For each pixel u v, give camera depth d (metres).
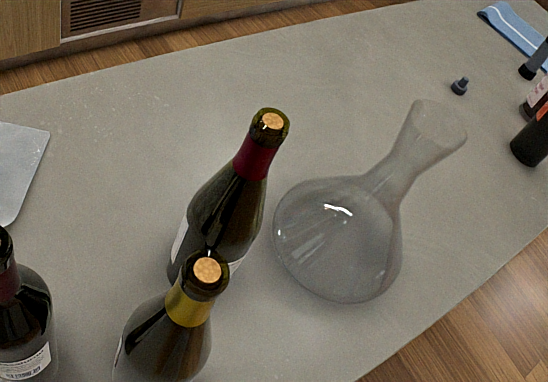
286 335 0.589
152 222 0.662
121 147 0.731
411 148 0.817
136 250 0.634
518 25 1.174
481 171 0.811
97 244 0.631
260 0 2.406
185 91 0.821
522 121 0.922
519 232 0.739
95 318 0.573
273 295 0.620
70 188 0.677
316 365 0.570
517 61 1.065
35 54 2.095
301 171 0.750
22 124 0.733
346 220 0.706
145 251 0.634
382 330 0.607
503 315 1.676
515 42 1.106
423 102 0.899
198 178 0.716
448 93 0.931
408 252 0.686
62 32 2.017
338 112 0.843
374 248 0.682
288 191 0.723
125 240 0.640
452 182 0.783
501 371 1.536
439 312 0.632
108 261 0.619
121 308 0.585
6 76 2.065
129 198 0.680
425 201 0.749
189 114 0.790
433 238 0.707
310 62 0.917
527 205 0.779
